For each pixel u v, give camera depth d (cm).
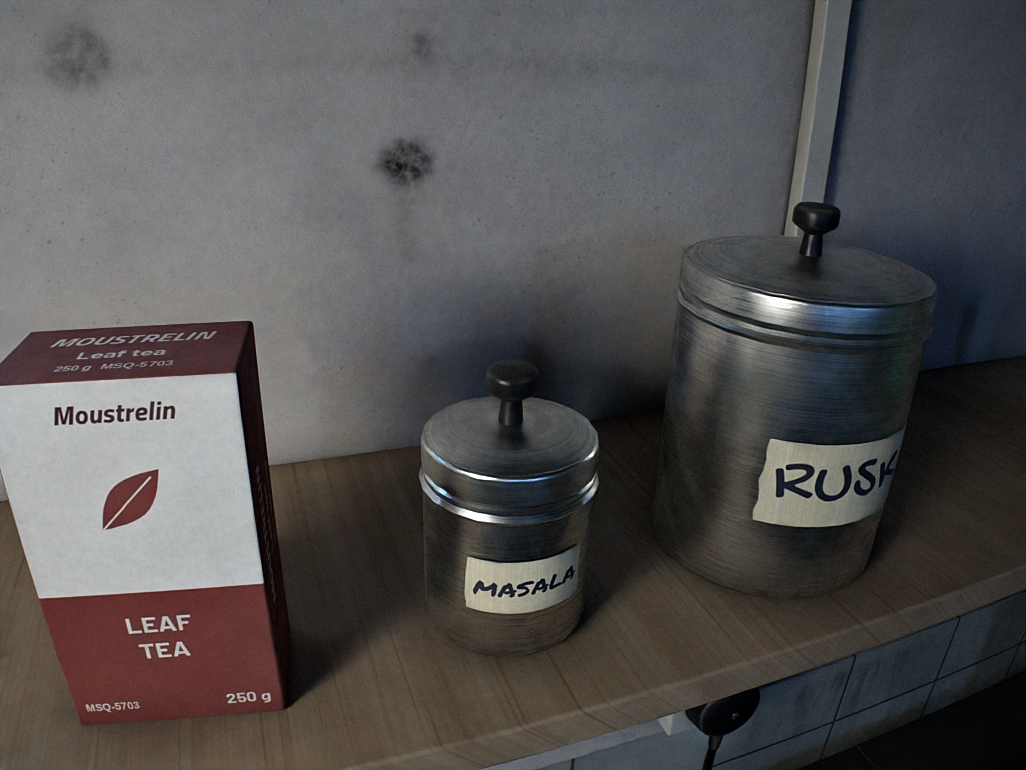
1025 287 60.7
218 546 23.6
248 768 24.4
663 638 31.1
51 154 33.3
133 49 32.9
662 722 55.4
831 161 48.6
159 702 25.6
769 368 29.5
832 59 44.1
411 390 44.6
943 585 34.3
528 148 41.4
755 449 30.9
